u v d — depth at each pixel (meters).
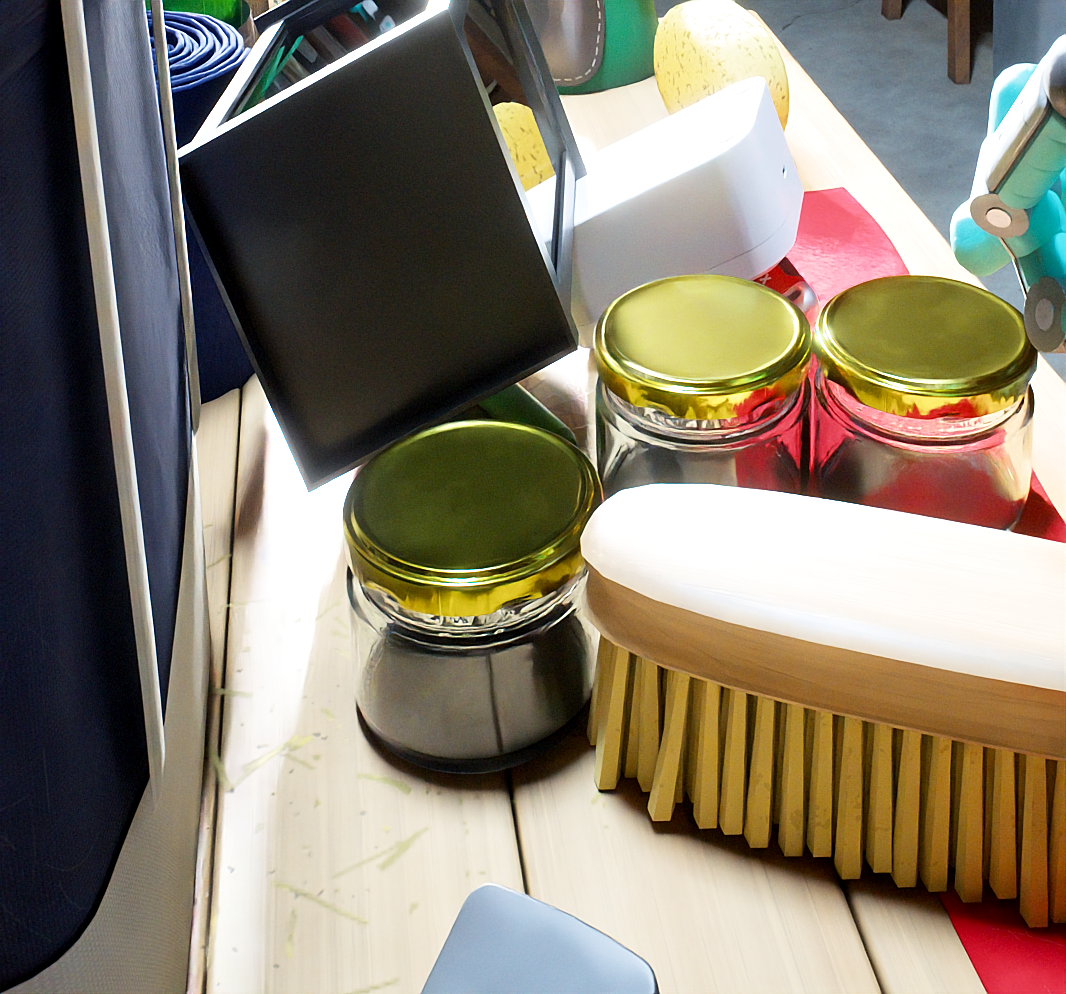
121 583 0.365
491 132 0.554
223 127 0.558
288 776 0.484
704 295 0.617
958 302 0.609
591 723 0.492
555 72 0.995
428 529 0.484
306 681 0.521
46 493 0.314
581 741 0.495
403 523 0.487
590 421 0.660
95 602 0.349
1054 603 0.433
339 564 0.577
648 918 0.435
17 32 0.296
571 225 0.667
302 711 0.509
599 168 0.731
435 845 0.459
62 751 0.325
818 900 0.440
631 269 0.678
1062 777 0.421
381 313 0.580
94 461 0.349
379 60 0.557
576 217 0.684
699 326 0.595
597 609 0.463
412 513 0.491
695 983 0.416
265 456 0.640
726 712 0.457
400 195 0.569
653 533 0.464
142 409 0.409
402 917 0.436
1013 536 0.463
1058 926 0.430
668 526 0.467
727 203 0.662
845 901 0.440
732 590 0.440
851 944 0.427
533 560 0.471
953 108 3.735
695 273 0.673
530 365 0.577
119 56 0.426
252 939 0.430
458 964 0.342
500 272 0.577
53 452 0.321
